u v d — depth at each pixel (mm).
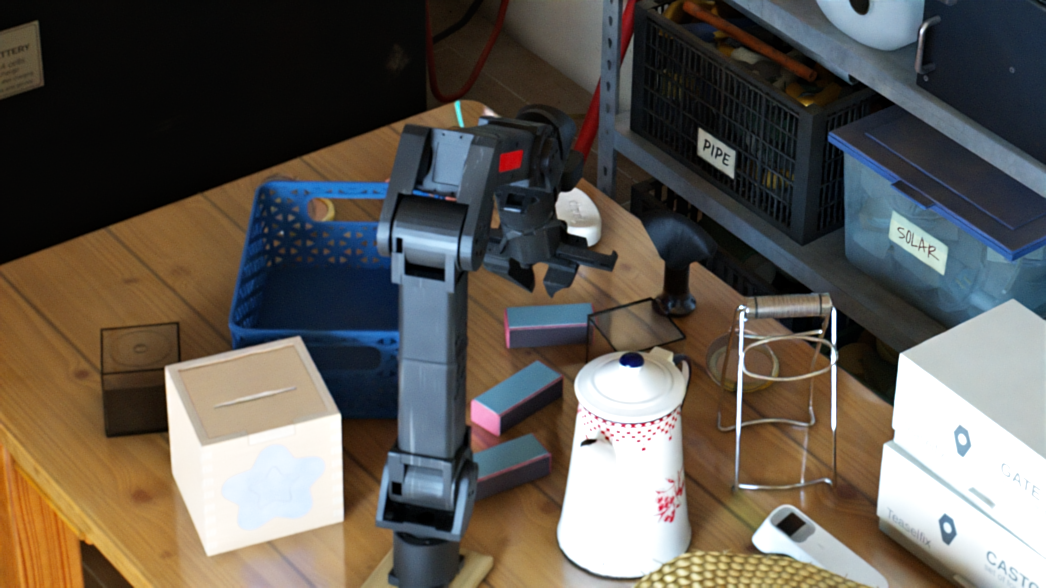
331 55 4144
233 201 2902
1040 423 2339
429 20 4360
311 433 2386
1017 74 3166
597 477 2364
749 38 3680
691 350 2739
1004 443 2331
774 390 2692
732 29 3699
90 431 2535
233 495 2376
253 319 2676
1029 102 3164
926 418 2409
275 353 2461
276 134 4132
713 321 2787
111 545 2406
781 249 3630
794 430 2637
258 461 2371
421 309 2241
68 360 2628
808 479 2571
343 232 2780
